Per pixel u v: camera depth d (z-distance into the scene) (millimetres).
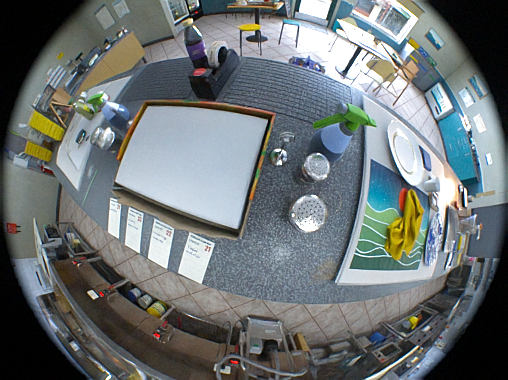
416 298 950
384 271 301
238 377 380
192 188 309
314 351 768
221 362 442
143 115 343
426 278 277
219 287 318
